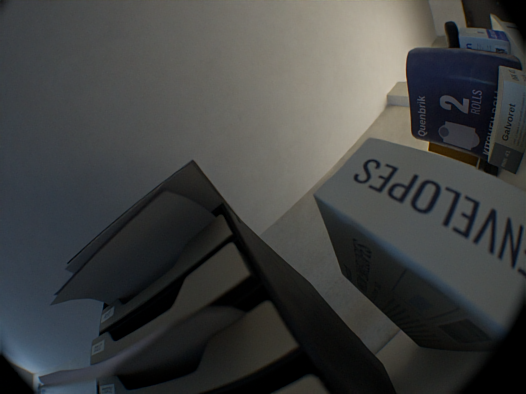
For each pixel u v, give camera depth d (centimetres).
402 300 9.4
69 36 27.0
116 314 13.3
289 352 6.1
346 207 11.2
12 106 23.2
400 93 84.8
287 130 70.2
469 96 13.4
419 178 9.0
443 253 5.3
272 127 66.9
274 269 14.0
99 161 45.2
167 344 7.4
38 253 39.5
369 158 13.1
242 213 75.4
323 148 82.4
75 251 48.4
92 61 34.2
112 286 14.5
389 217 8.8
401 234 7.6
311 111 71.9
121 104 43.0
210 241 15.0
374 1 63.8
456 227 5.5
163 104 48.6
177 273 14.0
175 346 7.9
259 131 65.3
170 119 51.1
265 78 58.8
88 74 35.1
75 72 32.7
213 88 53.1
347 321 38.0
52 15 20.1
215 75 51.8
